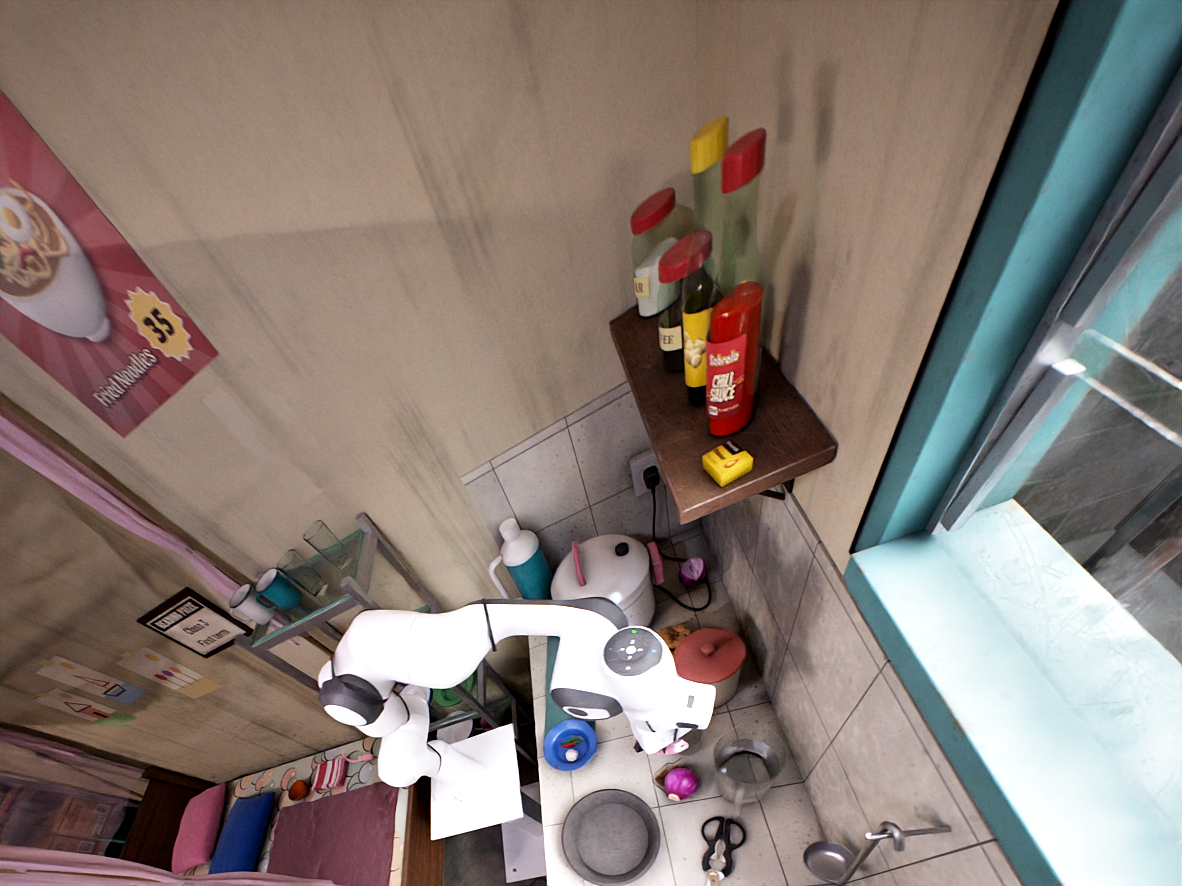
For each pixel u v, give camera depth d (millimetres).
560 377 801
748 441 464
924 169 256
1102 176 202
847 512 425
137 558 1112
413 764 917
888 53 261
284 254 640
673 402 551
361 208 604
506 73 516
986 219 233
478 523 1074
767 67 382
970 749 308
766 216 444
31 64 494
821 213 357
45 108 520
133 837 2163
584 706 524
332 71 509
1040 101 196
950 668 330
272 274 658
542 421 868
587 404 842
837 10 291
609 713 531
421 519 1055
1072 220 215
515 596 1312
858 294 337
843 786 587
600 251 656
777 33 358
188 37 485
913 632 352
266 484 954
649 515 1075
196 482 942
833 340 382
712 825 802
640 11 486
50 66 496
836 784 610
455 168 577
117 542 1066
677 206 619
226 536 1068
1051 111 193
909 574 372
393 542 1111
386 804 1771
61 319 690
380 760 911
